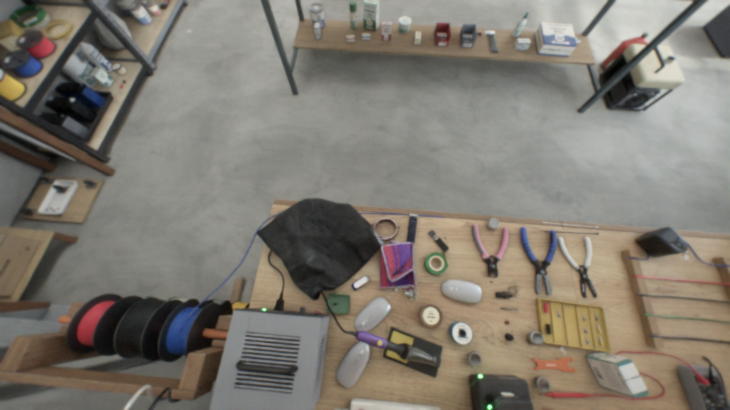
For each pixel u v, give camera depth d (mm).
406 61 2234
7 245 1367
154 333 648
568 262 742
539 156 1890
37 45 1497
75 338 637
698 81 2144
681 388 632
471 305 701
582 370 646
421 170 1850
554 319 685
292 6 2499
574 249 755
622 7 2481
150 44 2174
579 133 1961
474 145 1925
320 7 1993
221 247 1654
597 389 632
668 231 703
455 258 747
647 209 1739
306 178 1830
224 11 2475
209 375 593
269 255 748
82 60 1942
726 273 715
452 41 2033
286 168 1859
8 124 1324
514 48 2003
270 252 750
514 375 632
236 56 2260
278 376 527
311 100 2082
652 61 1816
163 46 2307
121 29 1899
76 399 697
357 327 666
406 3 2510
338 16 2445
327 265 720
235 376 528
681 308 697
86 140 1803
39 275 1594
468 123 1997
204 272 1598
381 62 2230
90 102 1874
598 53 2262
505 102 2070
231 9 2485
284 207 805
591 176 1830
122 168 1862
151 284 1573
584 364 651
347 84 2142
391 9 2479
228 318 680
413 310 697
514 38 2043
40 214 1715
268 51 2281
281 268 738
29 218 1706
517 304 702
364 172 1846
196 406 719
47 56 1546
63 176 1840
